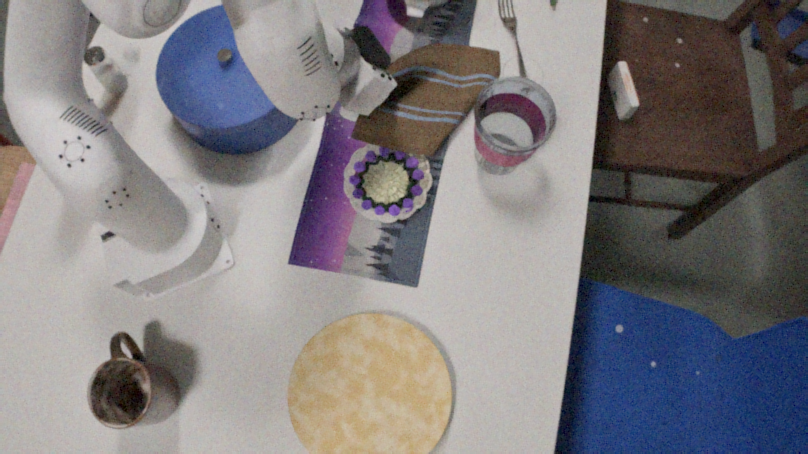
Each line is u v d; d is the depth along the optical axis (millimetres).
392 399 684
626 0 1787
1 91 1608
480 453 675
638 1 1789
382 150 779
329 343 696
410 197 763
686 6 1794
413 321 720
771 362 866
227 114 700
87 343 694
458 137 799
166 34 836
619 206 1565
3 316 698
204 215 673
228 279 727
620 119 1130
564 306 733
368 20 847
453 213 765
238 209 756
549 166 792
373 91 678
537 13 871
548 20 868
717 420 934
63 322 700
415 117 793
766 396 862
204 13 746
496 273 743
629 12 1217
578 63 846
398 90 810
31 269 719
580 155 799
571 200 778
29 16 437
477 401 693
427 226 758
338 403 680
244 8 470
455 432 681
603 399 972
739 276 1517
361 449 663
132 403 668
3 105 1593
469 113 812
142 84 808
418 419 676
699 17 1224
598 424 959
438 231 757
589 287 1003
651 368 986
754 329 1473
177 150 778
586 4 881
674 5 1792
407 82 810
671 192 1585
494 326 722
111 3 355
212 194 761
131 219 547
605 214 1556
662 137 1124
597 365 985
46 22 450
